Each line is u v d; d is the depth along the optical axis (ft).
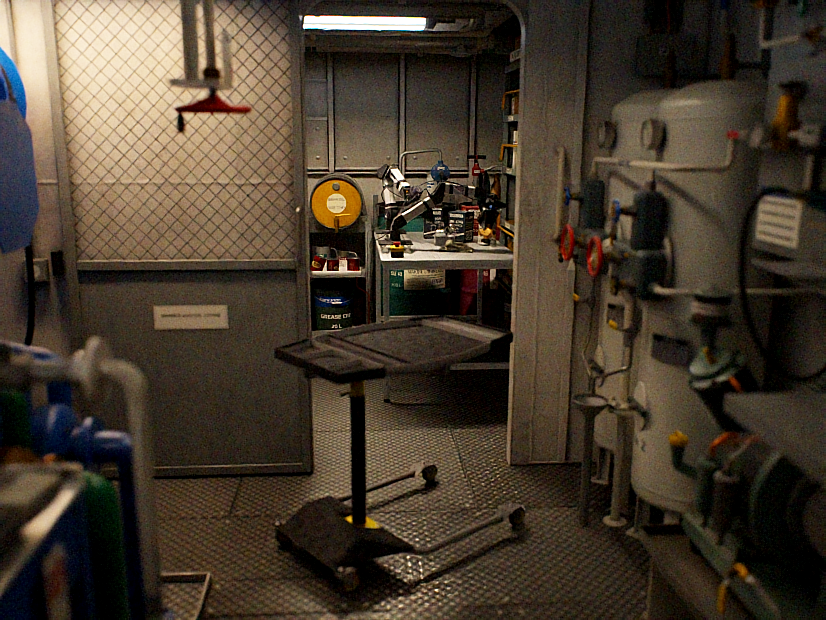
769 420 5.146
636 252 7.988
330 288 18.473
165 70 9.898
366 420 13.297
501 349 17.720
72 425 6.434
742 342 7.932
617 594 8.307
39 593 3.955
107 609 5.771
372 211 20.298
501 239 17.921
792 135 6.242
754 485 6.102
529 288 10.912
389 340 9.347
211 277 10.430
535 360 11.162
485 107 19.815
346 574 8.202
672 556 7.407
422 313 18.570
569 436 11.472
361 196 18.038
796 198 5.342
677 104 7.734
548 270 10.874
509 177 17.662
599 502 10.379
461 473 11.242
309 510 9.106
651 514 10.059
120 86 9.811
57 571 4.029
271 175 10.294
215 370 10.726
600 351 10.057
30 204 7.828
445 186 14.505
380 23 14.295
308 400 10.884
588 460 9.575
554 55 10.217
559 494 10.603
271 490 10.674
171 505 10.230
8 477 4.492
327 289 18.353
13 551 3.768
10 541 3.860
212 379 10.752
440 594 8.289
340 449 12.070
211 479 11.003
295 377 10.835
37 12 9.632
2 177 7.212
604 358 9.980
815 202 5.344
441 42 17.010
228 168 10.232
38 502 4.210
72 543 4.419
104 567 5.694
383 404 14.086
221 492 10.607
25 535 3.918
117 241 10.338
